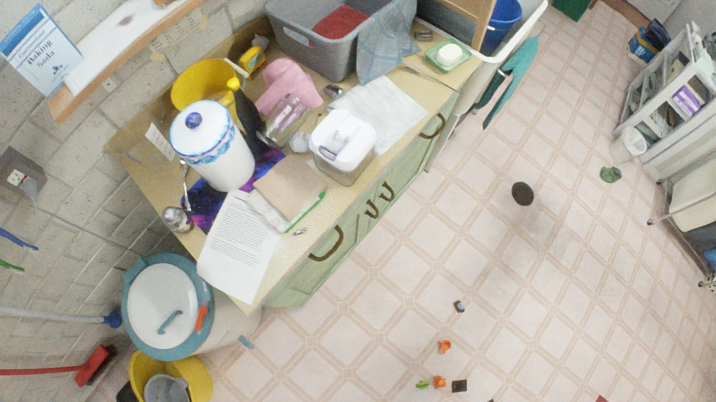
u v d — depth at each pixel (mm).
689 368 1154
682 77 1083
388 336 1350
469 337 1342
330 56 655
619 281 1410
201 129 497
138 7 432
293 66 654
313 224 629
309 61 737
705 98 1097
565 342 1310
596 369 1243
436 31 863
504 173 1642
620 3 2490
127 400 1181
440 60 765
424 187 1609
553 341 1316
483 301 1401
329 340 1343
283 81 657
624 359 1246
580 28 2184
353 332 1357
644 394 1148
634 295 1375
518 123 1766
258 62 737
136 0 441
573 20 2221
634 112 1669
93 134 581
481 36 765
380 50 735
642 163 1692
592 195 1600
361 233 1237
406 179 1326
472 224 1539
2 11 245
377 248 1496
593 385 1212
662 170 1566
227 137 513
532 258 1472
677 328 1271
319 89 750
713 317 1257
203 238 616
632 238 1500
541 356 1292
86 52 392
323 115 703
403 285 1434
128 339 1243
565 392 1214
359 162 578
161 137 608
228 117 514
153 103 665
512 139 1723
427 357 1313
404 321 1374
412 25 843
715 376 1080
